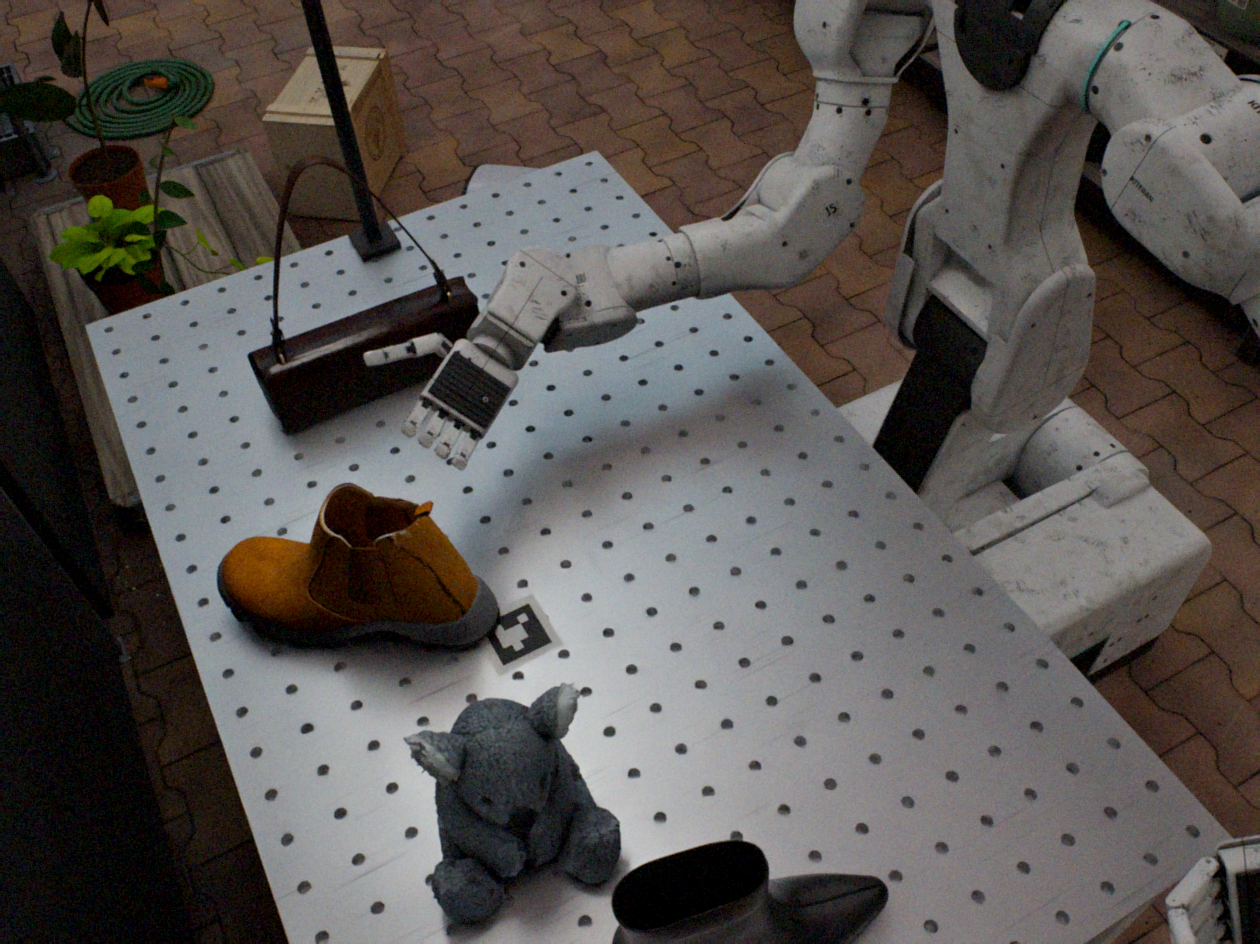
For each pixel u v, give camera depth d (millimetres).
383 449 1322
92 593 1978
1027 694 1090
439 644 1135
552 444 1319
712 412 1345
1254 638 1940
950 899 965
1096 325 2462
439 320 1341
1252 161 893
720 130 2992
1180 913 727
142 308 1500
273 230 2630
